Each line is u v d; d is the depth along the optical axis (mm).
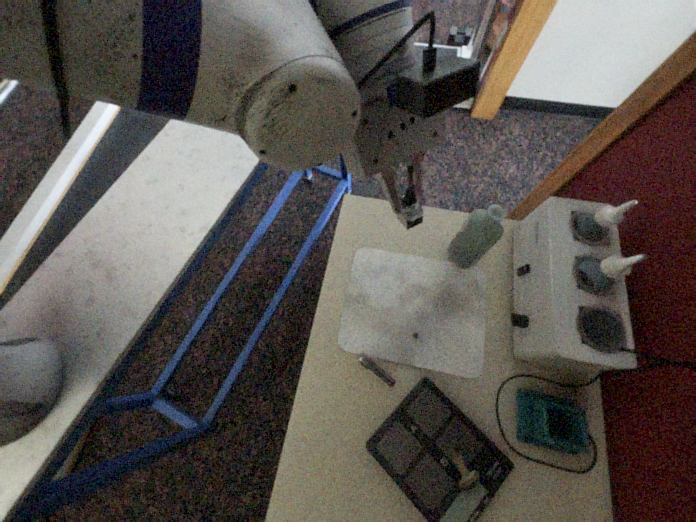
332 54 200
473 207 1660
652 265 487
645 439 448
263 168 755
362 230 680
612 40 1452
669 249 464
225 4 161
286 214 1691
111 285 613
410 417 509
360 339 587
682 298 431
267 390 1351
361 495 496
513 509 481
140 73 154
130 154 1853
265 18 178
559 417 509
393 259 647
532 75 1686
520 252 599
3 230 1727
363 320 600
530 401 520
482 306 601
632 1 1303
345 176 1483
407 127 362
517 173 1732
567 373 552
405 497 493
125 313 590
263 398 1339
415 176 420
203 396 1352
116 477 708
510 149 1798
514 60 1528
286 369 1381
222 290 1320
